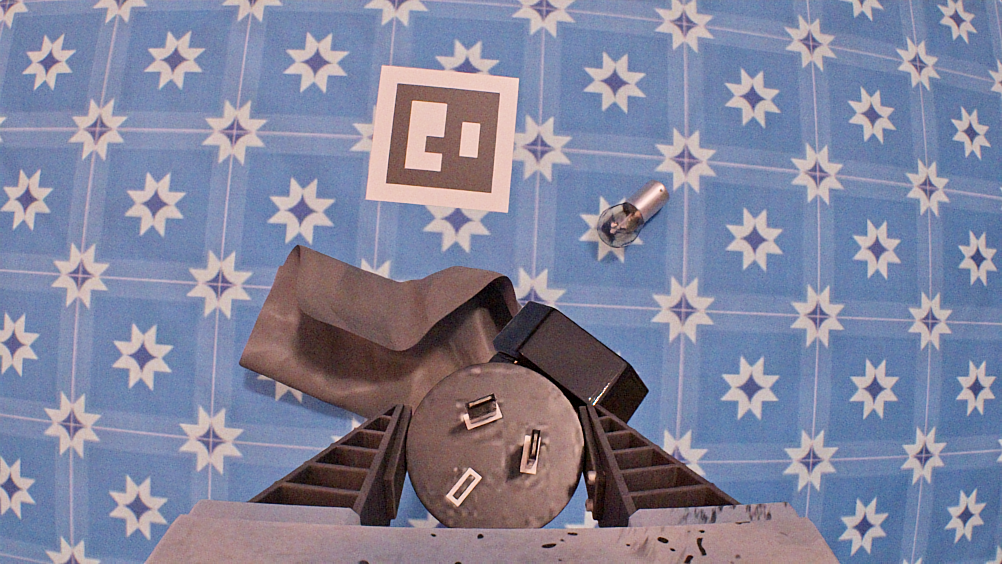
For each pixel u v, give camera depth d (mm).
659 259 358
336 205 350
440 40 360
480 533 79
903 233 368
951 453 360
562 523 343
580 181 358
